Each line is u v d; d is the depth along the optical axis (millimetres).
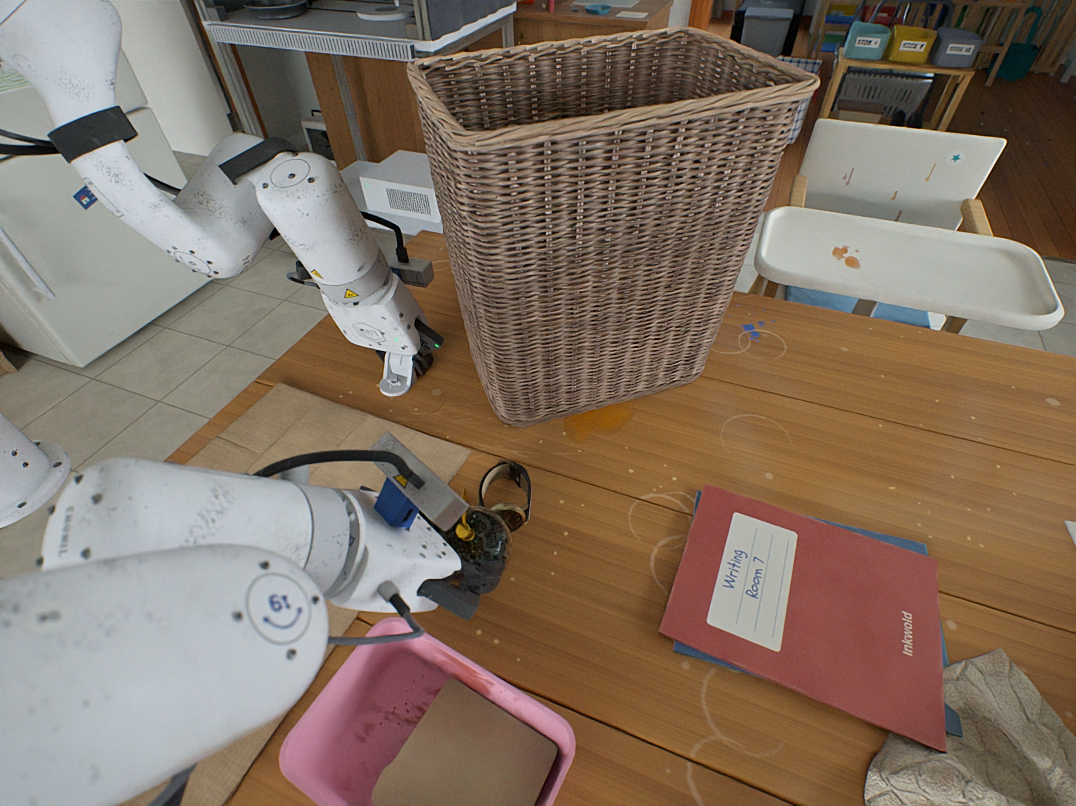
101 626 168
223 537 276
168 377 1859
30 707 147
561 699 458
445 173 487
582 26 2004
